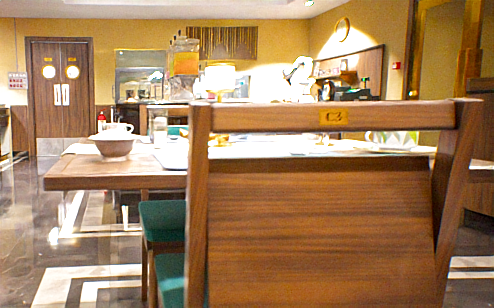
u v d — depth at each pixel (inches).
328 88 47.88
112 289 78.98
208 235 25.57
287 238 25.81
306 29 300.23
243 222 25.70
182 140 57.56
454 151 24.76
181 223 55.46
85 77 294.61
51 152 298.92
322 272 25.87
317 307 25.79
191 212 24.85
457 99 24.68
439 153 25.86
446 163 25.35
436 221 26.22
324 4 259.22
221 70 46.34
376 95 224.75
